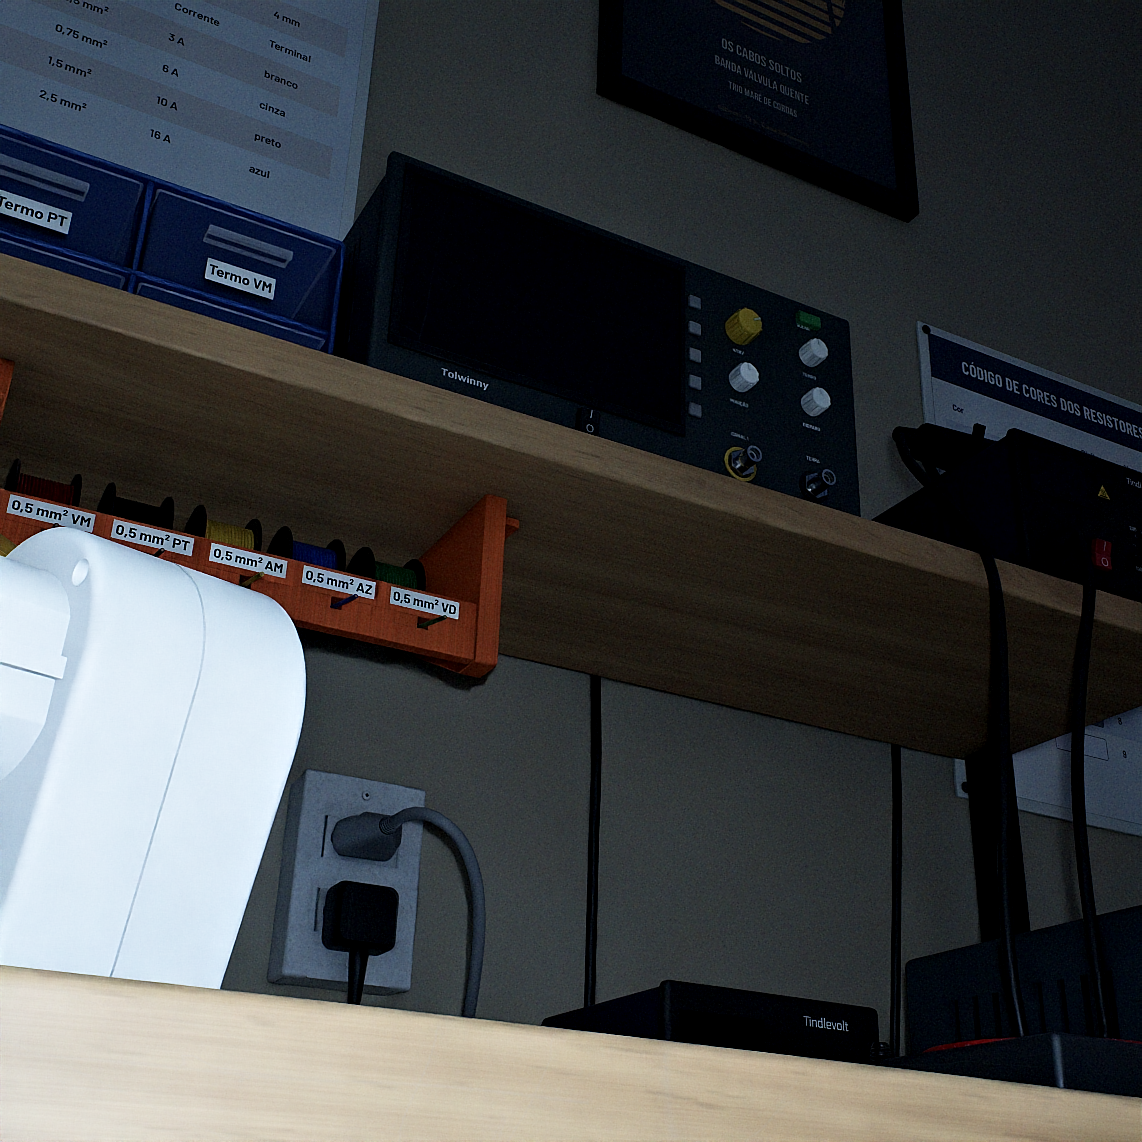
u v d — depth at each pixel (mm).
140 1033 196
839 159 1352
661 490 754
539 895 937
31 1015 190
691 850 1005
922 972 887
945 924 1087
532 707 987
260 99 1063
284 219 1033
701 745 1042
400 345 734
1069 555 896
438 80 1160
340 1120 204
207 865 242
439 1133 210
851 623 893
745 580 844
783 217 1297
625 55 1264
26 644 228
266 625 256
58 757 224
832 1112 242
